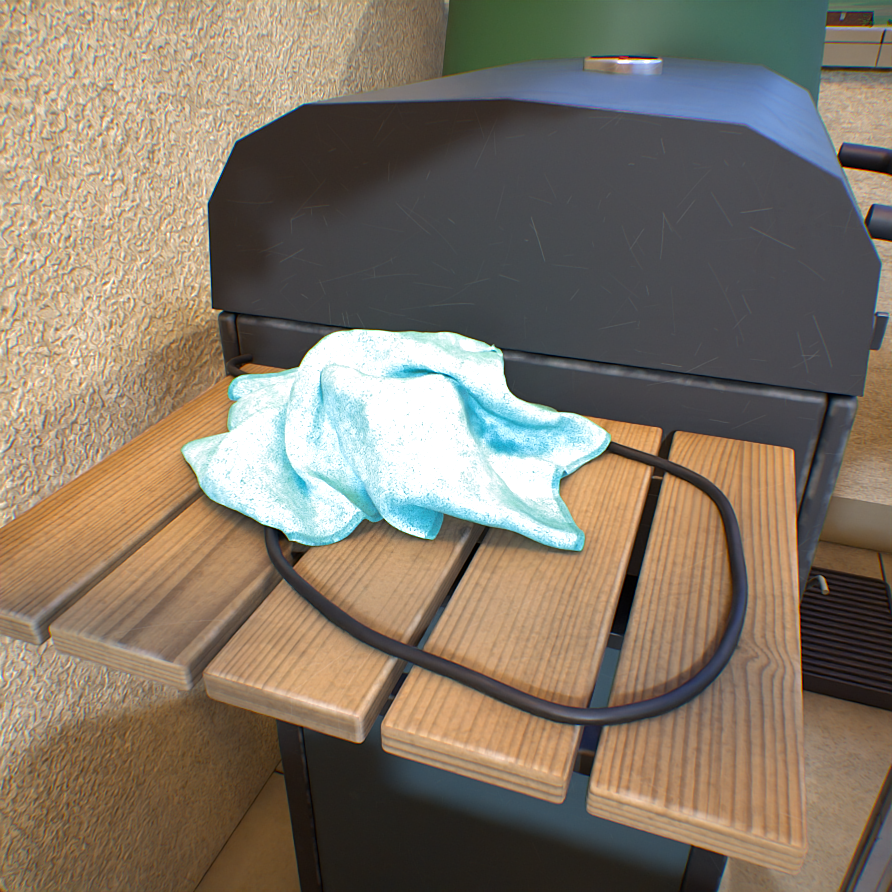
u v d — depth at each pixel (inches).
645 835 27.54
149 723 36.33
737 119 16.81
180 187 32.00
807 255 16.97
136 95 28.88
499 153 18.16
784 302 17.57
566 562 14.71
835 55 53.22
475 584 14.14
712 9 37.09
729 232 17.28
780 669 12.35
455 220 19.26
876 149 29.83
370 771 31.20
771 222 16.91
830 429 18.64
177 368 33.80
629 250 18.19
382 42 46.40
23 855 30.16
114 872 35.77
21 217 25.16
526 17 39.21
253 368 22.55
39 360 26.81
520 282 19.44
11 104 24.13
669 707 11.48
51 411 27.69
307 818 34.03
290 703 11.86
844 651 57.02
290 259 21.34
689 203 17.28
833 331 17.51
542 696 11.84
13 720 28.50
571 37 38.36
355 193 19.82
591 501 16.54
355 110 18.84
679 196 17.29
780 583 14.20
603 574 14.40
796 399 18.58
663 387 19.53
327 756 31.71
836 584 63.38
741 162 16.57
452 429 15.40
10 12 23.57
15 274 25.32
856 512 68.69
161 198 31.06
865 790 48.30
